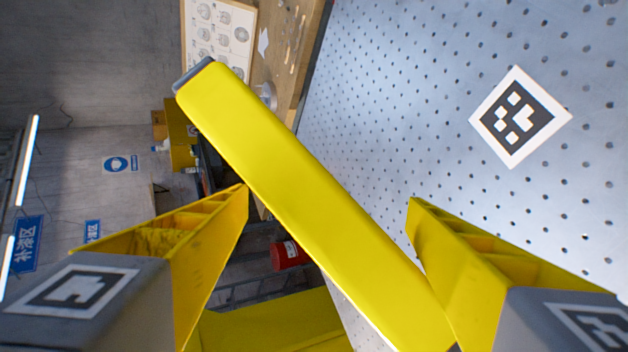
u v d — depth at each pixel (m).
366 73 0.598
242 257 3.282
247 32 1.424
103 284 0.052
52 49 3.287
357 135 0.648
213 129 0.109
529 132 0.349
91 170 3.638
